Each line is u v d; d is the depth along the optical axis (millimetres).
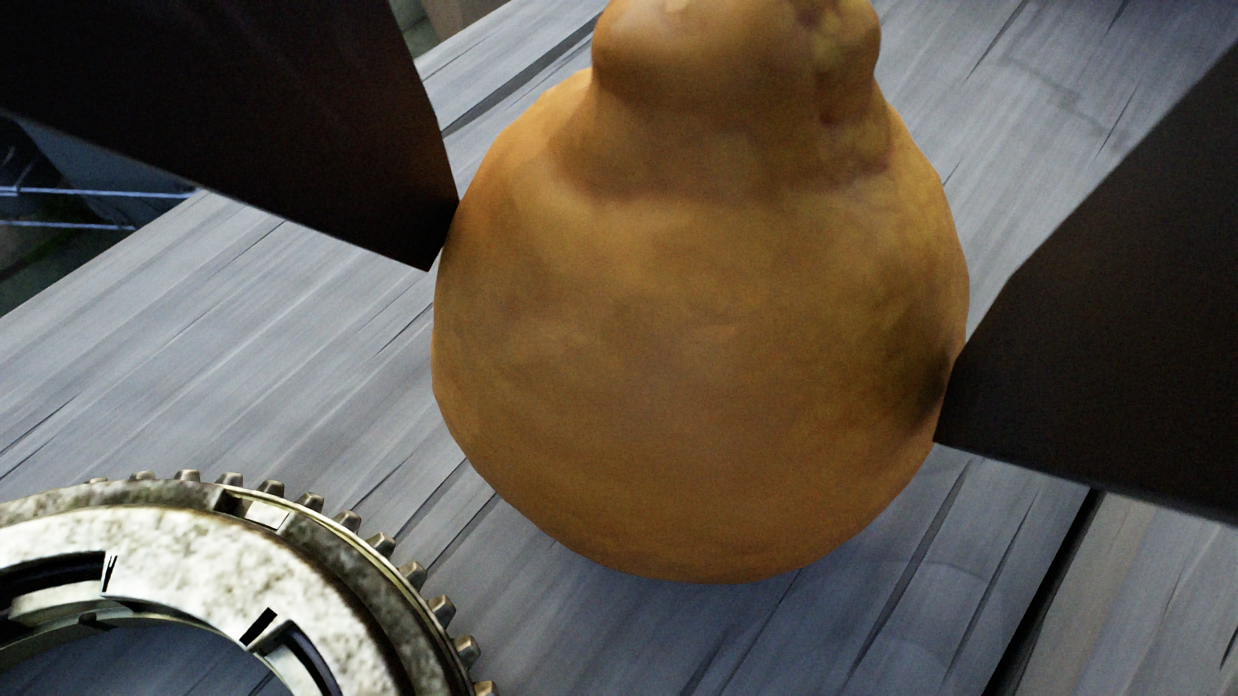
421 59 190
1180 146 51
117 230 1261
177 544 103
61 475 127
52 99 52
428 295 149
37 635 106
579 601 117
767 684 111
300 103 70
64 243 1248
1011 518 125
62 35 52
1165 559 120
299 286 149
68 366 139
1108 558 122
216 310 146
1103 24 197
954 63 191
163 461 129
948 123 179
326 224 77
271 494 116
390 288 149
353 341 142
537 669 112
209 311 146
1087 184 165
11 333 143
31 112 51
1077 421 50
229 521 106
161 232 157
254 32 64
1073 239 62
